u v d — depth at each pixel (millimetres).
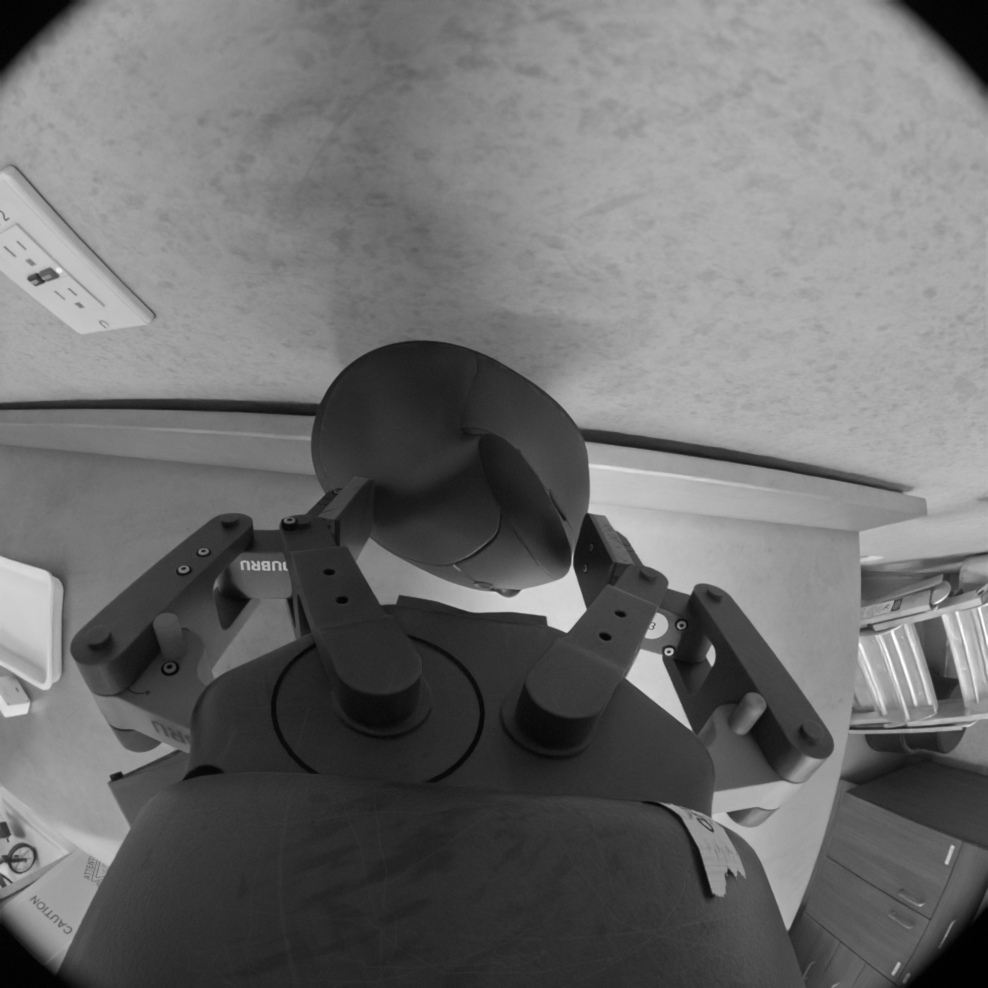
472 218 115
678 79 59
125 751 282
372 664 52
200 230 113
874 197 67
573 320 163
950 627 632
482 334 181
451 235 123
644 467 259
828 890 768
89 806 257
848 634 332
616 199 100
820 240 91
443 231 121
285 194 103
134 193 88
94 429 262
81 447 328
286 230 119
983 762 635
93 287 124
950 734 739
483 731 54
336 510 112
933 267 78
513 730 54
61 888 407
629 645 68
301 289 153
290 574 83
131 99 54
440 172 98
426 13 50
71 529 331
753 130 66
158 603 60
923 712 707
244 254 129
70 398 266
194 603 70
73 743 275
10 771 246
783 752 53
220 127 73
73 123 52
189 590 68
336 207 110
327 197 106
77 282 117
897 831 634
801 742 52
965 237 59
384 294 157
